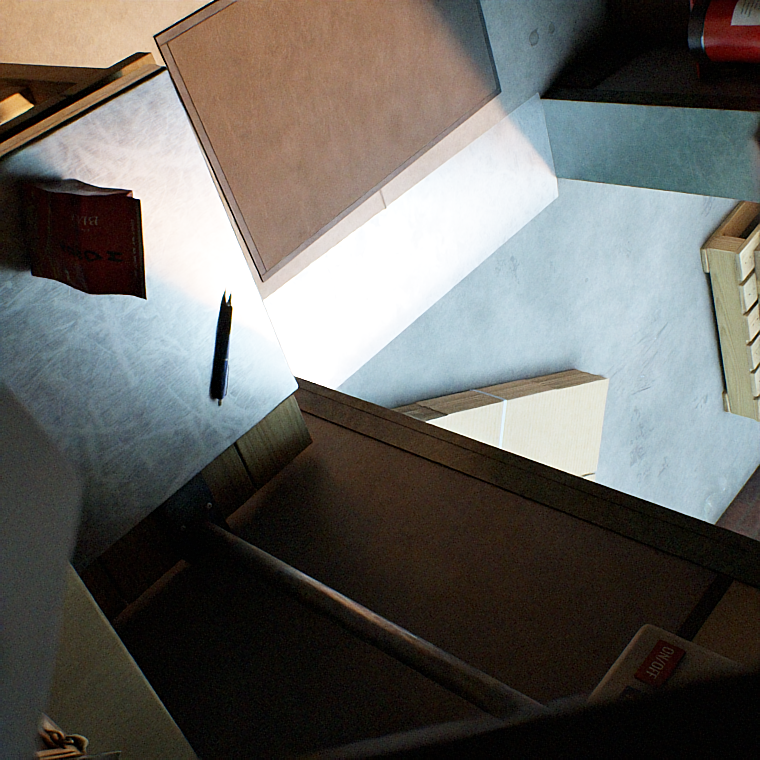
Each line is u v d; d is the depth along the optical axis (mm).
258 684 1148
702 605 1069
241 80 1687
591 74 2311
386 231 2025
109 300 1073
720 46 2039
